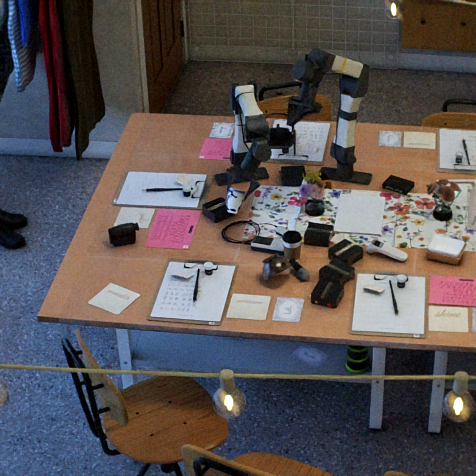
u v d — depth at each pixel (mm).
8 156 6336
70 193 6005
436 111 6573
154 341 4606
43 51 5404
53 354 4976
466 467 4347
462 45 6808
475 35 6759
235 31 7058
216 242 4260
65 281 4100
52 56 5455
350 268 4043
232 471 3157
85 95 5743
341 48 7010
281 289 4021
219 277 4079
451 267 4086
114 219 4405
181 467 4413
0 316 5199
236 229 4322
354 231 4273
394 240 4228
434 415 4441
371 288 3974
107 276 4116
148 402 4076
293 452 4458
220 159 4724
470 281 4014
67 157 6299
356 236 4257
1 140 6310
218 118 5001
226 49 7111
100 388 3760
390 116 6539
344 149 4460
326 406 4660
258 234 4280
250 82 4259
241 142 4446
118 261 4186
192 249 4230
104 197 4531
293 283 4046
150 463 4072
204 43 7134
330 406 4659
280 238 4263
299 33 6999
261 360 4492
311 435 4529
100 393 3795
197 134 4897
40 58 5998
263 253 4195
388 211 4382
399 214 4363
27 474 4400
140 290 4044
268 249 4183
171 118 5017
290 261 4081
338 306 3934
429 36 6812
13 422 4638
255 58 7133
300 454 4448
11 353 4988
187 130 4927
